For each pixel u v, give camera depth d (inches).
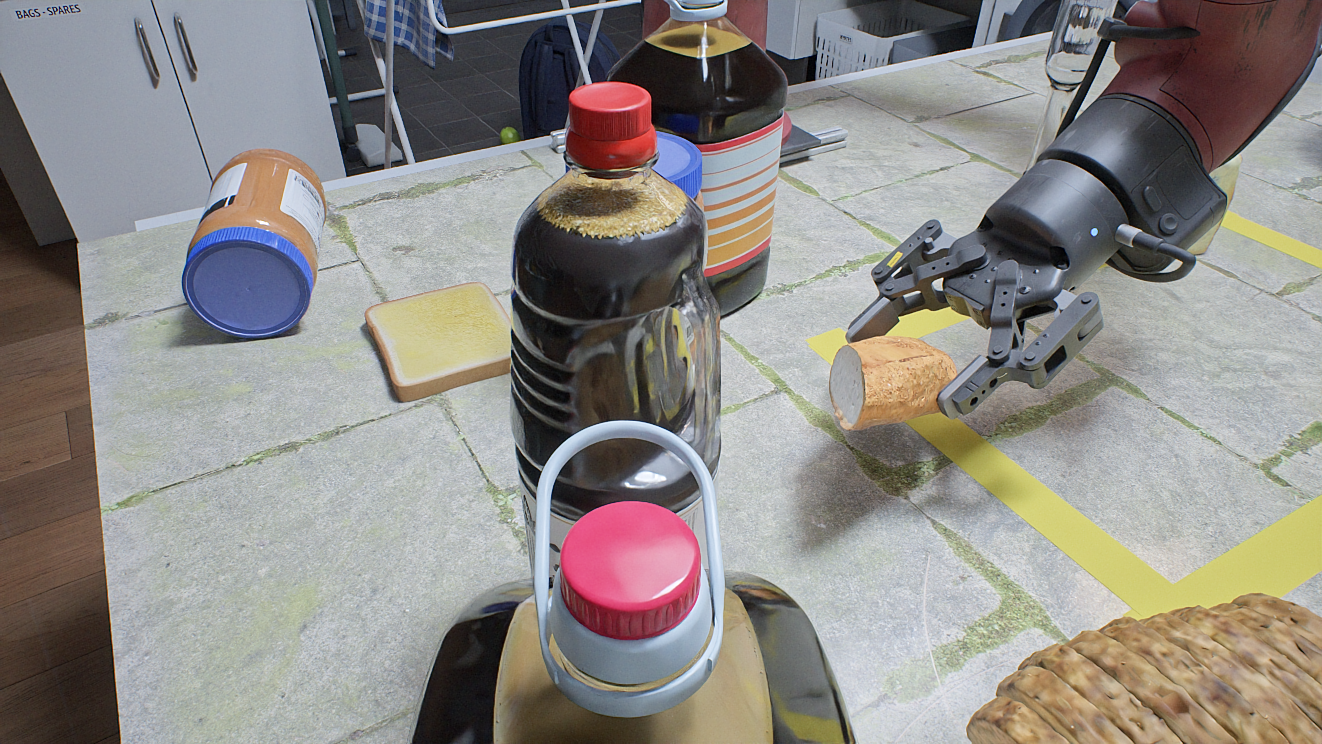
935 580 19.76
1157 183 19.97
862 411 17.87
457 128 112.80
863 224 33.73
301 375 25.58
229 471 22.31
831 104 44.26
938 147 39.95
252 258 25.35
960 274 21.35
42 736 45.32
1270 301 29.58
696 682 7.22
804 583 19.65
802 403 24.83
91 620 51.12
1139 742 13.21
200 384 25.18
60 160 70.04
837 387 19.95
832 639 18.46
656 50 24.29
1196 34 19.43
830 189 36.22
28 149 81.88
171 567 19.79
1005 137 41.02
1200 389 25.59
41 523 57.16
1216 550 20.59
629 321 12.90
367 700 17.18
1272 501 21.92
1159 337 27.75
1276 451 23.44
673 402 14.89
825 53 116.61
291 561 19.97
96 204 73.15
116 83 69.37
